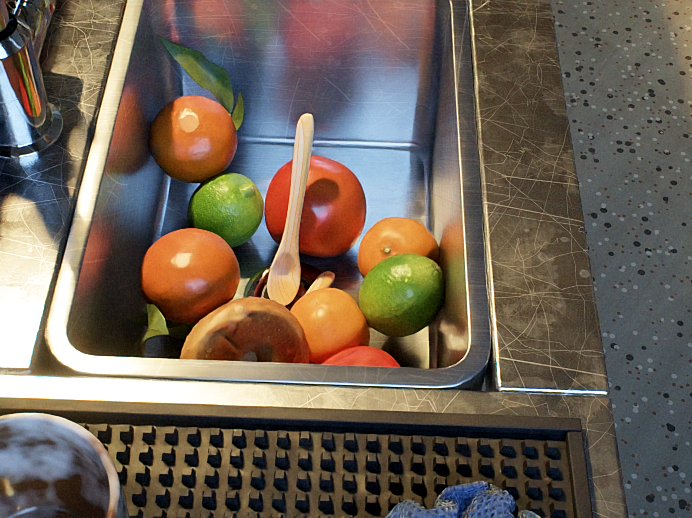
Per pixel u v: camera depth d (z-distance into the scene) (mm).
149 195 803
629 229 1831
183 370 560
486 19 749
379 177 869
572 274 607
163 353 755
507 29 743
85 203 632
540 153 667
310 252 786
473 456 529
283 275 782
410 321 708
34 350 565
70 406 534
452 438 535
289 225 765
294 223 764
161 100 838
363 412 536
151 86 794
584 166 1923
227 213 773
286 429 535
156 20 789
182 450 526
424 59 821
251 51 820
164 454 519
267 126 881
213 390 552
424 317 710
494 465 526
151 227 816
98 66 708
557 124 684
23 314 579
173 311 677
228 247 694
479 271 607
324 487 516
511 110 691
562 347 575
